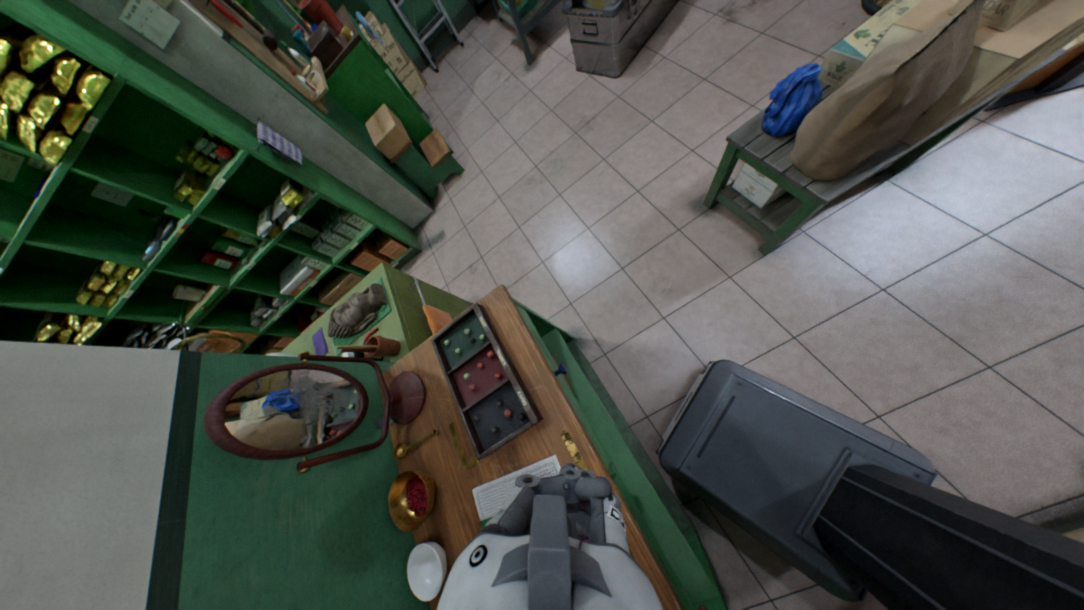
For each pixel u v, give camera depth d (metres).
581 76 1.766
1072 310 0.763
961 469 0.773
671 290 1.212
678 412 1.006
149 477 0.310
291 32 1.686
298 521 0.393
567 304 1.403
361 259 1.808
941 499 0.490
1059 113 0.866
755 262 1.107
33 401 0.278
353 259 1.797
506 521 0.131
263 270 1.731
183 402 0.367
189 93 1.001
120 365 0.340
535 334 0.625
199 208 1.164
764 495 0.742
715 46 1.424
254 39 1.168
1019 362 0.778
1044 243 0.813
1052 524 0.695
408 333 0.895
